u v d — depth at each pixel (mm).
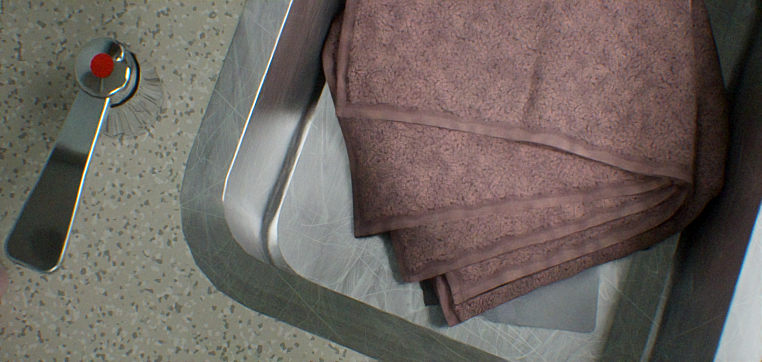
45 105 797
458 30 910
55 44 803
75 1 807
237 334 777
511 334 926
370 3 918
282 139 906
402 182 907
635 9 913
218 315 778
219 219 786
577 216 907
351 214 938
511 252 903
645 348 924
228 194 800
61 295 780
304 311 778
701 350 806
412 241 913
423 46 908
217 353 775
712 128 902
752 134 864
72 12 806
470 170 903
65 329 777
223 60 802
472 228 904
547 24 910
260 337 777
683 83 901
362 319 777
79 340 776
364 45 913
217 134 794
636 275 932
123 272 782
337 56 924
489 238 902
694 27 926
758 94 885
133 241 785
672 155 889
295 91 898
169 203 788
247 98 797
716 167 888
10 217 787
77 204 729
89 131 735
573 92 902
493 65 907
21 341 776
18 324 777
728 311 780
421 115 902
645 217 913
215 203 787
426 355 774
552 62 903
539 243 904
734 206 846
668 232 918
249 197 864
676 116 896
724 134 902
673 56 903
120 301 779
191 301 780
